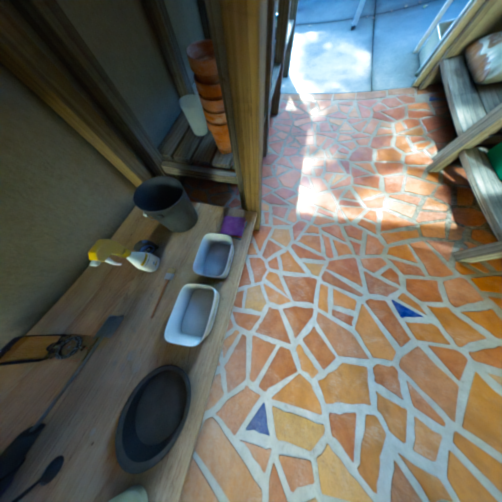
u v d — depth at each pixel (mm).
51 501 394
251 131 393
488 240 782
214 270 582
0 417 453
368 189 955
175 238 654
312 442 519
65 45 488
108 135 563
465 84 1074
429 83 1326
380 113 1254
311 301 689
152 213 518
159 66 811
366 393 560
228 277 570
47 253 532
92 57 531
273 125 1293
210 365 458
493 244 666
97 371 471
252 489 493
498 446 528
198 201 979
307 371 586
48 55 507
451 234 803
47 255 533
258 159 456
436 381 575
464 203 874
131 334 504
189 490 499
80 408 443
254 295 710
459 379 579
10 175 460
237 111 363
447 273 724
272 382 576
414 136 1121
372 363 594
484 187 760
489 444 528
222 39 384
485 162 818
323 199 941
